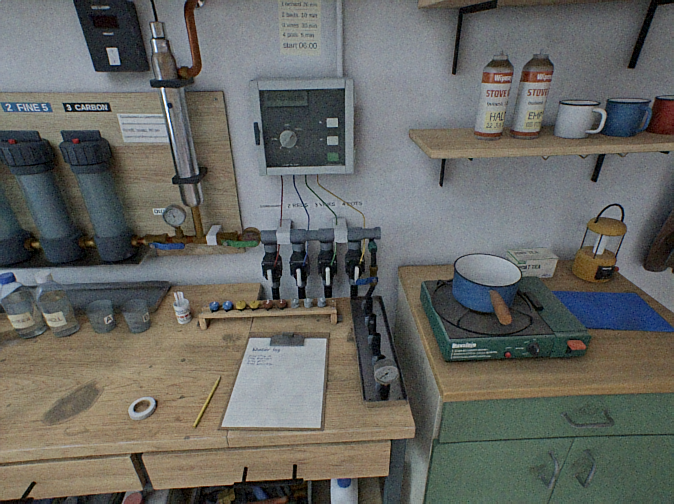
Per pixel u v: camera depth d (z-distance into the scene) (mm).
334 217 1262
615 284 1224
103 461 853
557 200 1270
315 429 827
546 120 1147
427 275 1288
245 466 885
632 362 932
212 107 1073
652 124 1012
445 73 1074
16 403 907
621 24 1041
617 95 1124
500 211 1279
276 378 953
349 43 1029
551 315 970
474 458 1003
